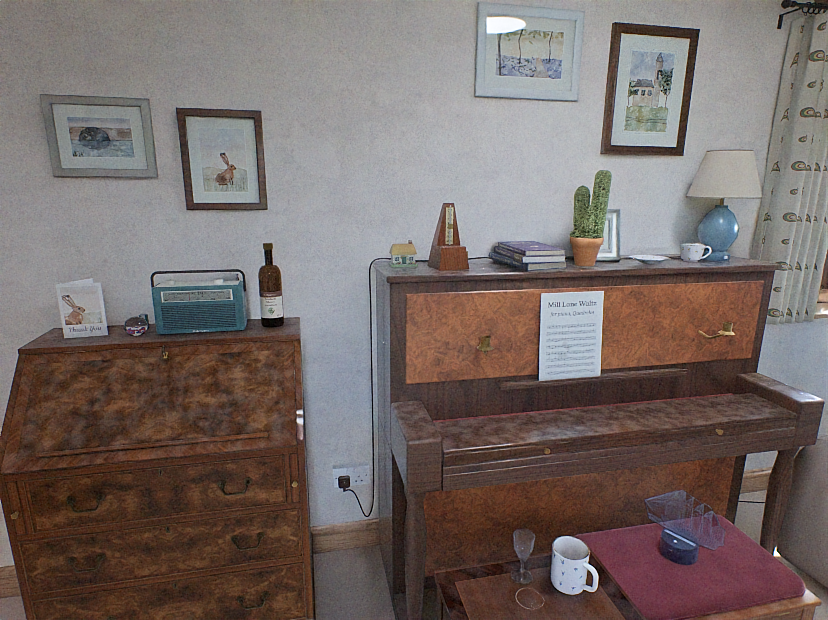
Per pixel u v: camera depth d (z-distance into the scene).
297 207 1.829
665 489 2.024
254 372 1.606
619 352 1.846
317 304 1.928
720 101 2.085
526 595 1.195
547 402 1.840
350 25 1.726
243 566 1.601
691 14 1.972
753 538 2.279
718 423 1.674
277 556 1.619
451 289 1.659
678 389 1.952
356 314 1.970
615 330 1.820
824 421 2.640
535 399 1.826
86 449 1.417
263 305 1.737
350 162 1.832
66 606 1.508
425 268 1.741
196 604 1.598
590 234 1.766
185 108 1.658
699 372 1.955
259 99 1.720
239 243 1.816
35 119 1.599
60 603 1.502
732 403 1.818
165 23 1.612
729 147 2.144
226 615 1.630
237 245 1.816
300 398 1.595
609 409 1.761
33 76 1.571
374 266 1.848
